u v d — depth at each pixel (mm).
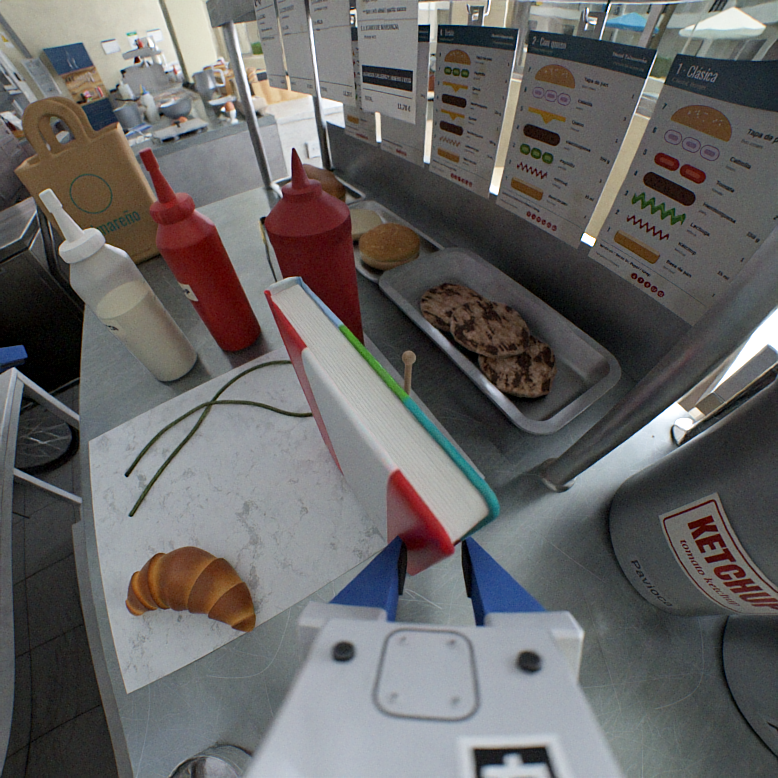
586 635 231
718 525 162
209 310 365
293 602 257
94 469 331
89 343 460
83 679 817
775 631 172
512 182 393
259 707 212
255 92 1526
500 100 342
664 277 289
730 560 154
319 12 216
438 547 104
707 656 205
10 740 705
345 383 139
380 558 144
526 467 322
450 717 51
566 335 385
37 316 904
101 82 5046
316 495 311
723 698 186
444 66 376
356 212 607
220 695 216
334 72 248
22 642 861
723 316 123
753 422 152
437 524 102
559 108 290
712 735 174
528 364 379
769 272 98
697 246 247
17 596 953
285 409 371
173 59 5501
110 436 356
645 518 231
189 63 2865
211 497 312
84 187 445
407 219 629
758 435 144
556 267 408
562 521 288
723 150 191
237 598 237
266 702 214
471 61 340
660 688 199
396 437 124
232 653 235
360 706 55
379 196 700
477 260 468
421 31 368
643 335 344
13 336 890
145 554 279
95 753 698
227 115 1270
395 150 562
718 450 175
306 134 1482
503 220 446
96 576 266
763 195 182
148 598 228
